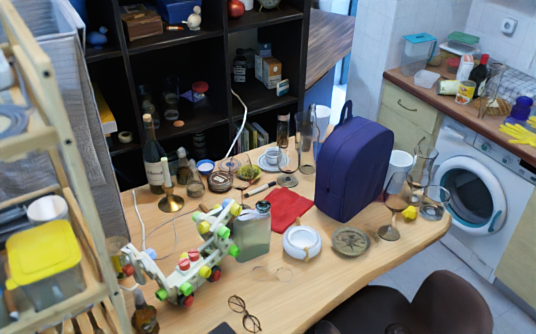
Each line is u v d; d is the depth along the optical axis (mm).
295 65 1905
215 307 1247
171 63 1972
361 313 1592
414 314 1579
